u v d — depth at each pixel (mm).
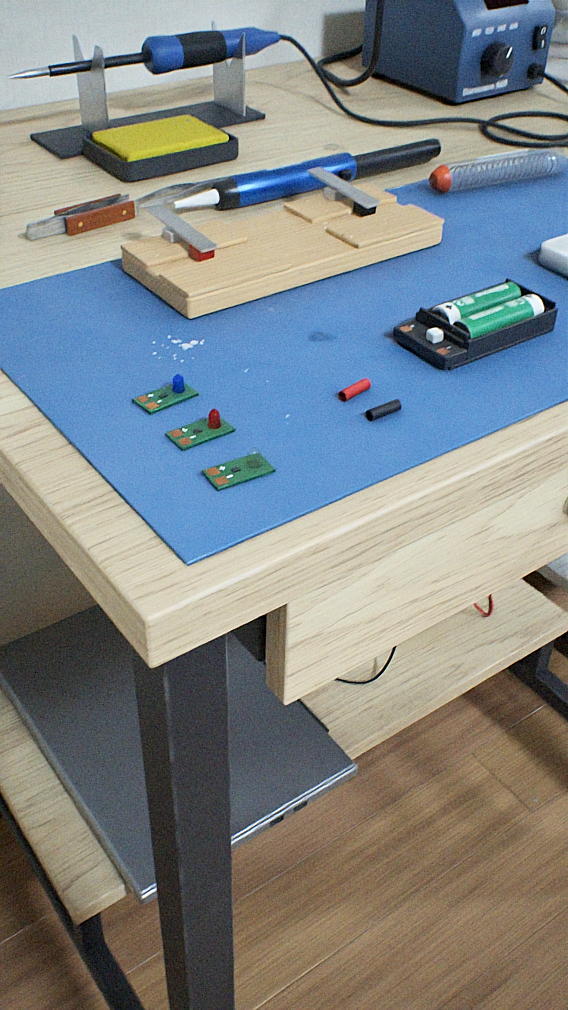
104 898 789
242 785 845
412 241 553
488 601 1062
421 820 1123
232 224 556
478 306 477
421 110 776
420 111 774
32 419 421
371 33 826
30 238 565
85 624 993
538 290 524
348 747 905
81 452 400
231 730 891
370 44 831
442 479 393
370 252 539
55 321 487
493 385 446
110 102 777
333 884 1059
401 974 985
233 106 750
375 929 1021
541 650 1069
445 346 458
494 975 986
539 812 1135
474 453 407
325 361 461
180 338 476
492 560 478
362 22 914
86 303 503
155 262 509
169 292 496
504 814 1132
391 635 459
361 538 376
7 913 1028
